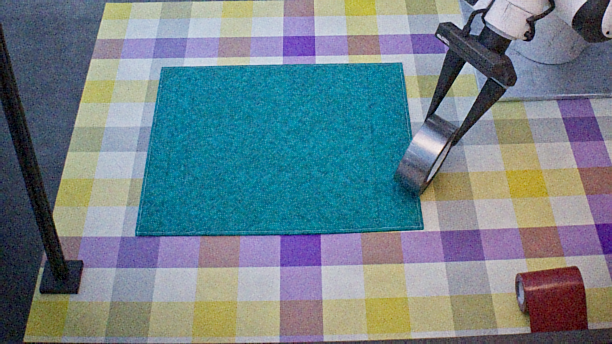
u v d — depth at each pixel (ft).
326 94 5.907
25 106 9.666
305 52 6.256
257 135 5.610
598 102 5.877
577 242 4.980
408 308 4.645
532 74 6.032
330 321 4.581
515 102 5.877
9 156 9.083
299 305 4.656
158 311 4.609
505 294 4.712
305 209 5.150
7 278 7.901
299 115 5.752
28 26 10.750
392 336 4.512
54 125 9.449
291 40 6.356
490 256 4.910
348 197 5.224
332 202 5.193
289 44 6.322
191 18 6.540
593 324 4.556
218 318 4.585
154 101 5.857
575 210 5.163
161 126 5.659
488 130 5.676
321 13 6.598
